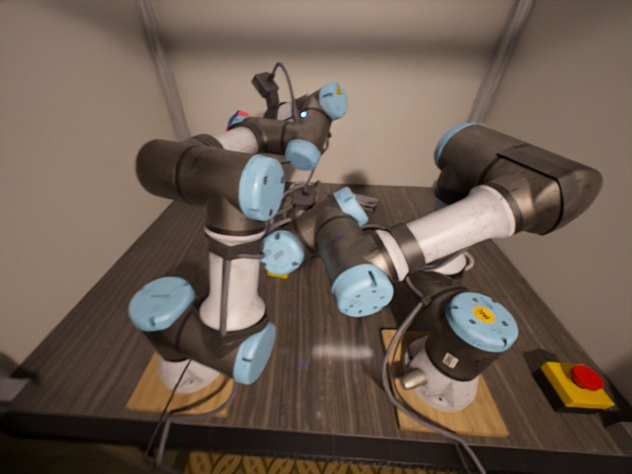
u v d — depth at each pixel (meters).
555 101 0.645
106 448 0.692
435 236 0.256
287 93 0.946
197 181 0.270
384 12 0.787
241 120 0.463
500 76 0.842
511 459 0.407
